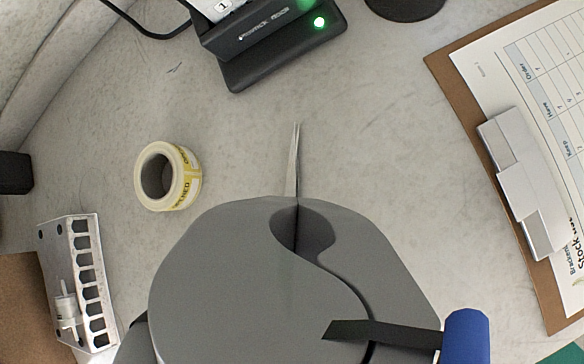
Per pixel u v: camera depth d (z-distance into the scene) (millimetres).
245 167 247
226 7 192
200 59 268
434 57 195
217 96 259
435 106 197
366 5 215
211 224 90
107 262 307
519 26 171
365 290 64
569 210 159
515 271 174
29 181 367
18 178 350
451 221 192
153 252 281
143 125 290
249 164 246
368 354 55
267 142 241
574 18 153
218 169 256
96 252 305
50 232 300
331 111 223
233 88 237
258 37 222
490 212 183
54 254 296
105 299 300
